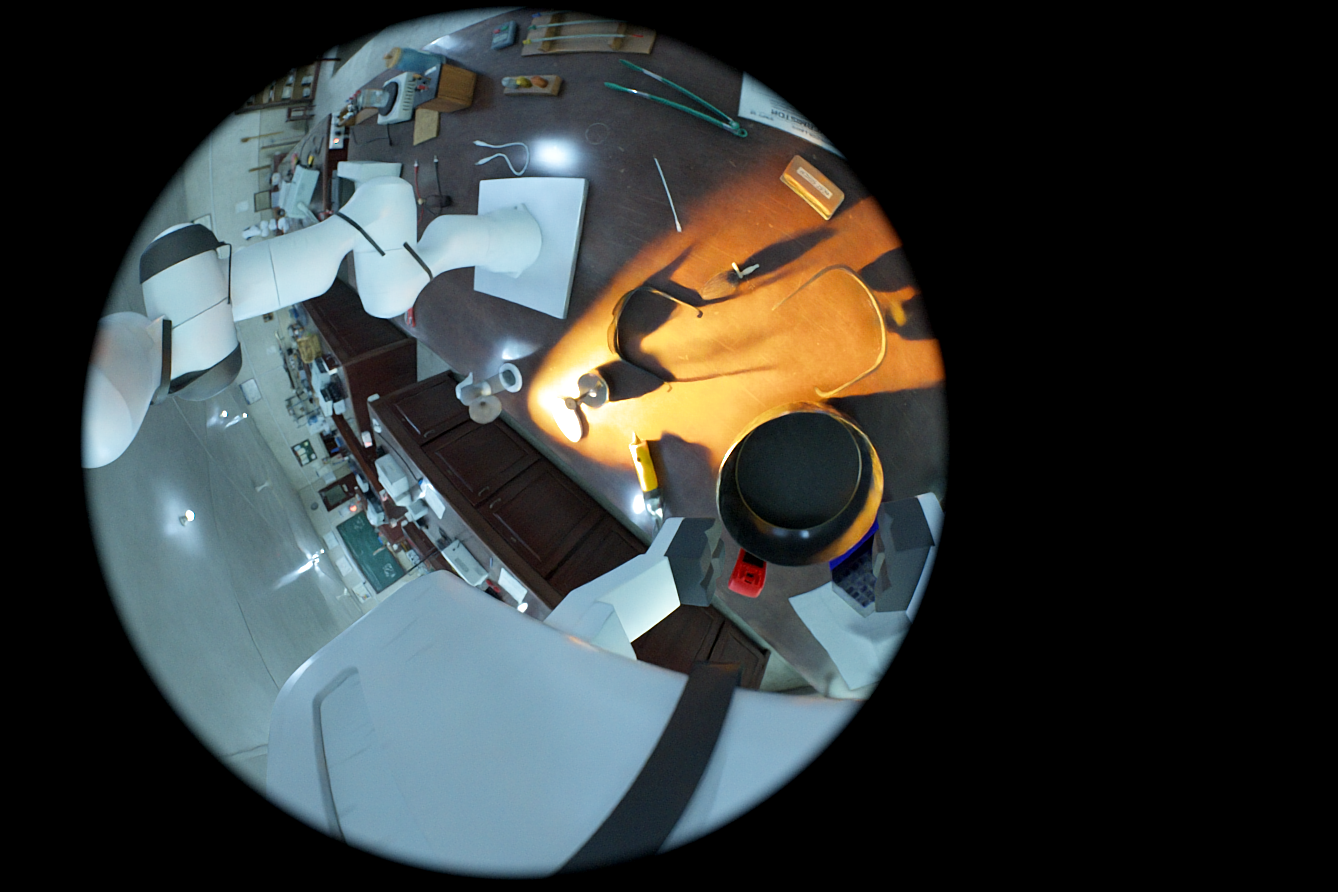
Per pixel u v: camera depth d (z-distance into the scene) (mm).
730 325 387
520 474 2113
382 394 3128
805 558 354
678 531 64
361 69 1229
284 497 6597
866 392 235
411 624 61
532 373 787
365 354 2636
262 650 1508
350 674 50
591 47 190
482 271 708
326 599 4827
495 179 540
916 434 162
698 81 155
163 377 132
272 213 3717
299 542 5596
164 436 1434
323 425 8903
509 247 516
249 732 641
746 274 324
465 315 871
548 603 1502
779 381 359
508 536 1750
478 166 544
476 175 565
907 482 188
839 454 302
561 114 345
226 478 2865
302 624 2803
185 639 702
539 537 1783
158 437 1314
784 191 200
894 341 164
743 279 332
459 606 62
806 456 357
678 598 60
